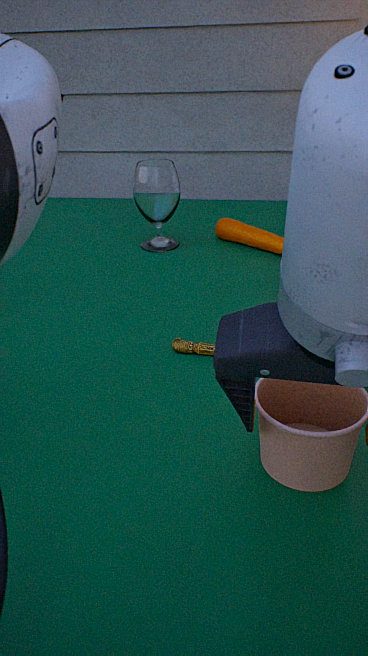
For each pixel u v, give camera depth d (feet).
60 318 2.402
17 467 1.588
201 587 1.229
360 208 0.566
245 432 1.690
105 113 3.985
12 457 1.626
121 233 3.372
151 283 2.698
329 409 1.621
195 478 1.526
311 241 0.666
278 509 1.419
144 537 1.355
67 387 1.936
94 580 1.254
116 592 1.225
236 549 1.315
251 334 1.026
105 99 3.940
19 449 1.656
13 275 2.845
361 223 0.582
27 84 0.677
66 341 2.222
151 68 3.774
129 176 4.192
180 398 1.856
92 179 4.253
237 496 1.462
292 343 0.983
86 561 1.299
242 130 3.881
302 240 0.686
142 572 1.268
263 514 1.406
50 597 1.220
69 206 3.927
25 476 1.555
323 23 3.480
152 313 2.415
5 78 0.724
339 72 0.543
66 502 1.464
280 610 1.175
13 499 1.480
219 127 3.897
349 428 1.343
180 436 1.684
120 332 2.273
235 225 3.089
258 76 3.685
